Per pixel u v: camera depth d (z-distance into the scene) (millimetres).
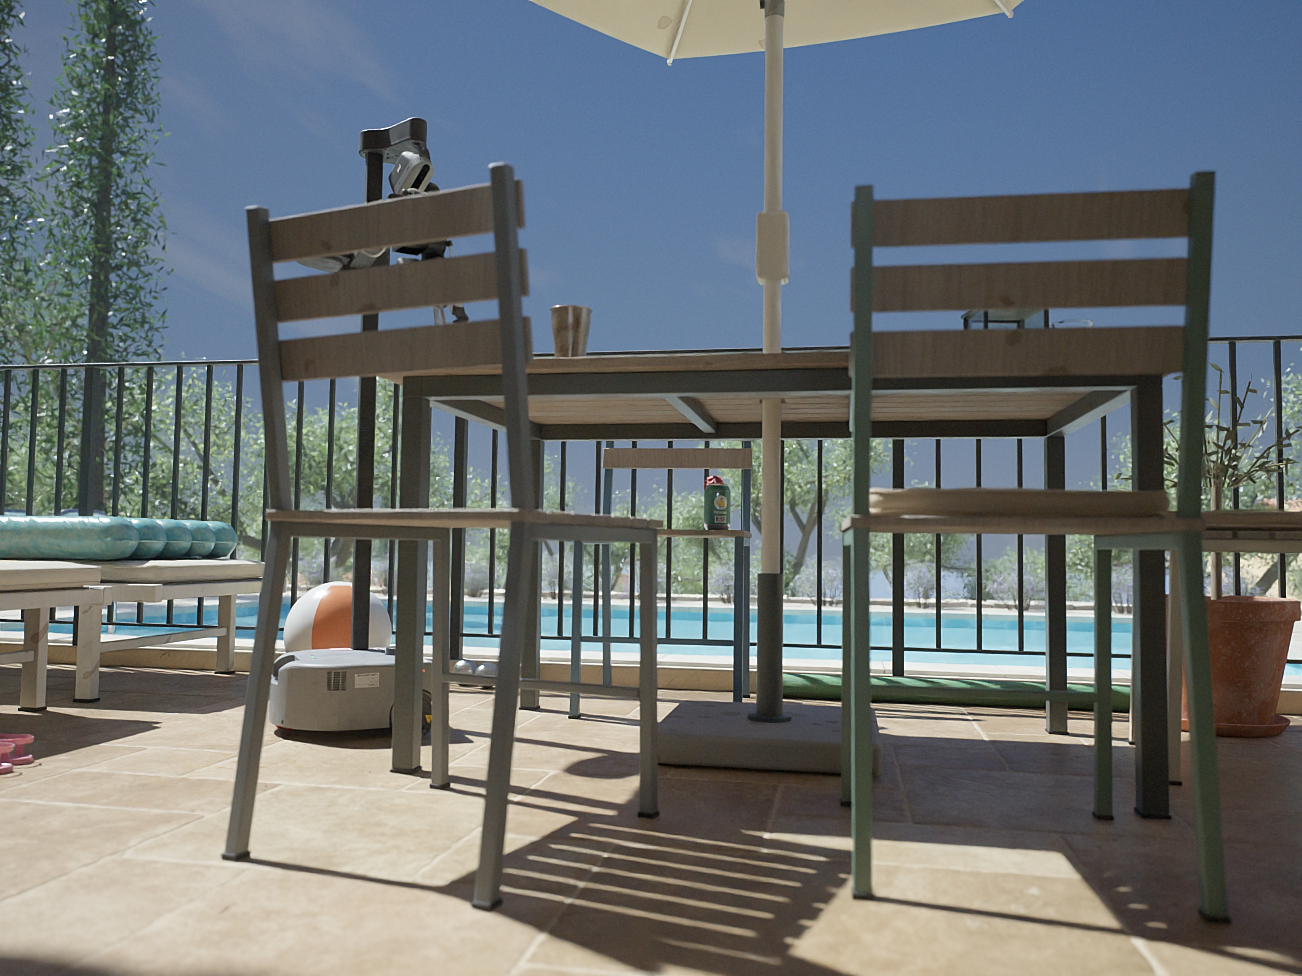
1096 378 1622
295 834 1418
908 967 995
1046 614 2323
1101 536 1543
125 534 2611
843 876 1269
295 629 2769
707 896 1190
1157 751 1572
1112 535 1488
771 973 976
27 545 2629
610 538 1409
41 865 1267
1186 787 1781
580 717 2420
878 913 1141
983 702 2678
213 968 970
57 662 3310
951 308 1249
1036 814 1583
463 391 1826
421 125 2353
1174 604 1811
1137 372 1223
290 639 2778
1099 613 1562
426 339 1272
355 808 1561
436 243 2019
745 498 2765
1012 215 1228
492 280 1223
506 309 1192
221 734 2144
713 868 1294
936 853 1371
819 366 1695
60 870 1249
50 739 2064
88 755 1917
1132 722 2171
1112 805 1647
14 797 1600
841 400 2077
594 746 2071
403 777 1774
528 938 1055
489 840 1146
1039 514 1285
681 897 1185
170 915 1108
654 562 1542
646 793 1529
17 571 2120
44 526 2627
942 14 2875
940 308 1251
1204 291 1182
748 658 2766
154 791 1650
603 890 1206
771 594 2055
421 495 1839
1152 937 1082
